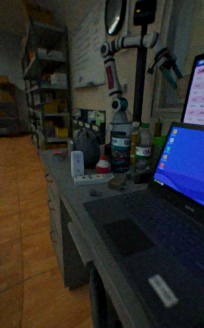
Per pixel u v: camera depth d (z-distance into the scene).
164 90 1.105
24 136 5.738
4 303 1.036
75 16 2.170
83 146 0.833
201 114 0.612
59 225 0.939
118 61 1.480
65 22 2.511
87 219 0.483
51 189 1.050
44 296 1.046
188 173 0.494
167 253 0.358
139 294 0.285
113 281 0.320
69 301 1.019
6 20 4.597
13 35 5.322
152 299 0.278
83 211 0.518
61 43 2.812
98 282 0.862
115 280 0.321
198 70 0.619
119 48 0.971
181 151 0.527
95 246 0.395
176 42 1.011
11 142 4.859
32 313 0.982
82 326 0.927
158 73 1.092
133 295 0.299
